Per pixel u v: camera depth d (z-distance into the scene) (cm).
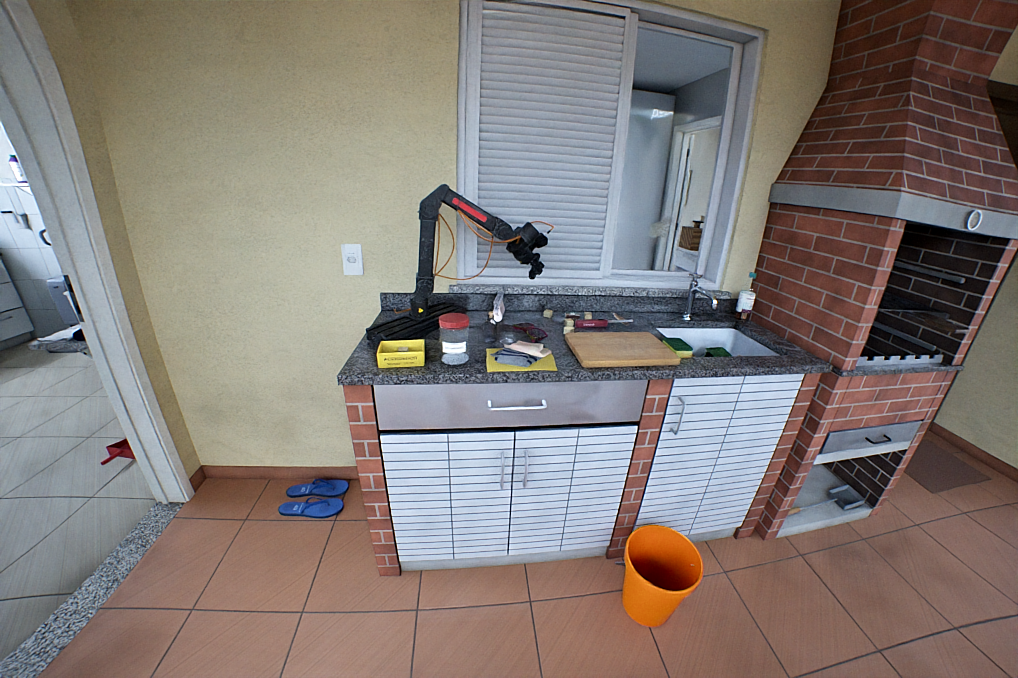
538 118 129.2
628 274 164.4
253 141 115.5
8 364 244.8
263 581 121.5
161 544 128.1
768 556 141.1
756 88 130.8
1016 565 131.2
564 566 138.0
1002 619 111.9
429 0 106.7
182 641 98.6
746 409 120.1
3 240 257.7
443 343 99.8
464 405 104.8
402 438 106.5
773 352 131.0
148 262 124.5
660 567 129.0
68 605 102.9
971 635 106.9
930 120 97.3
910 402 129.3
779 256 143.9
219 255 128.0
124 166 110.8
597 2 115.0
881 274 103.3
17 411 192.9
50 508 135.0
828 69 128.2
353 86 113.9
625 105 131.9
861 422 128.4
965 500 165.1
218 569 122.8
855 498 161.3
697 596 126.2
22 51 82.7
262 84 109.1
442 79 116.8
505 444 112.0
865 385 120.9
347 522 150.5
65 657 91.0
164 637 98.7
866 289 106.5
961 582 124.1
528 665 104.4
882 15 104.4
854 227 109.6
